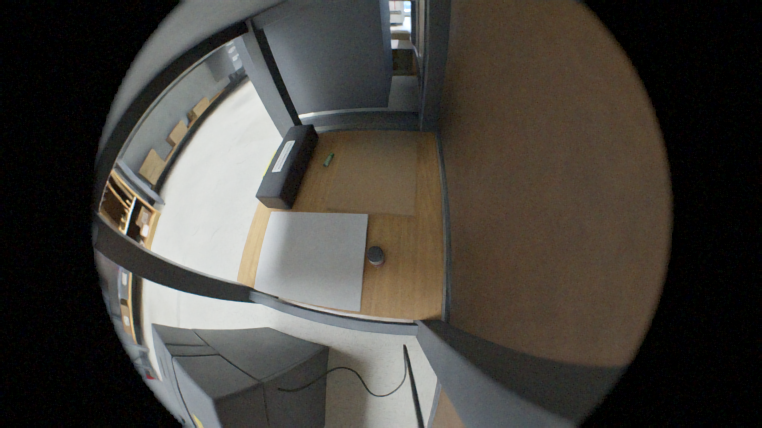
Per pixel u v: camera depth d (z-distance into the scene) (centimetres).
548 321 9.1
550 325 8.6
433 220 42.5
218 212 71.7
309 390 27.7
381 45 42.3
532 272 13.4
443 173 56.5
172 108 89.6
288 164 45.0
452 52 36.0
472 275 29.3
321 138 58.7
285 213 44.9
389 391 37.6
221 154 95.2
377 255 32.4
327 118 68.5
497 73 17.7
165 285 13.4
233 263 59.1
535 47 8.1
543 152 12.2
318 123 70.9
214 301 51.1
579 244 7.7
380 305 35.0
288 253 39.9
